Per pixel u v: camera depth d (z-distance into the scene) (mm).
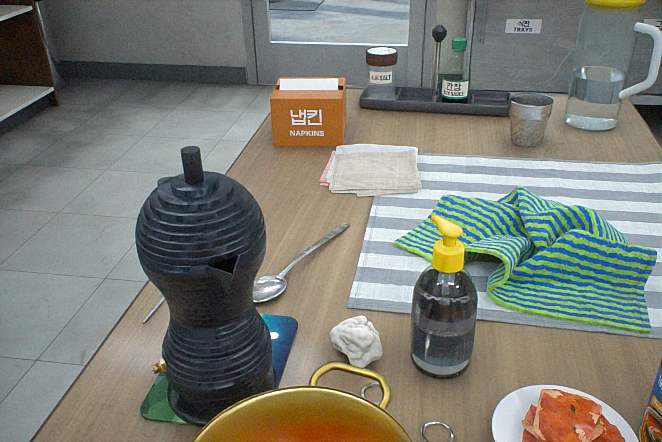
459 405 614
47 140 3207
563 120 1250
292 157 1124
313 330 714
